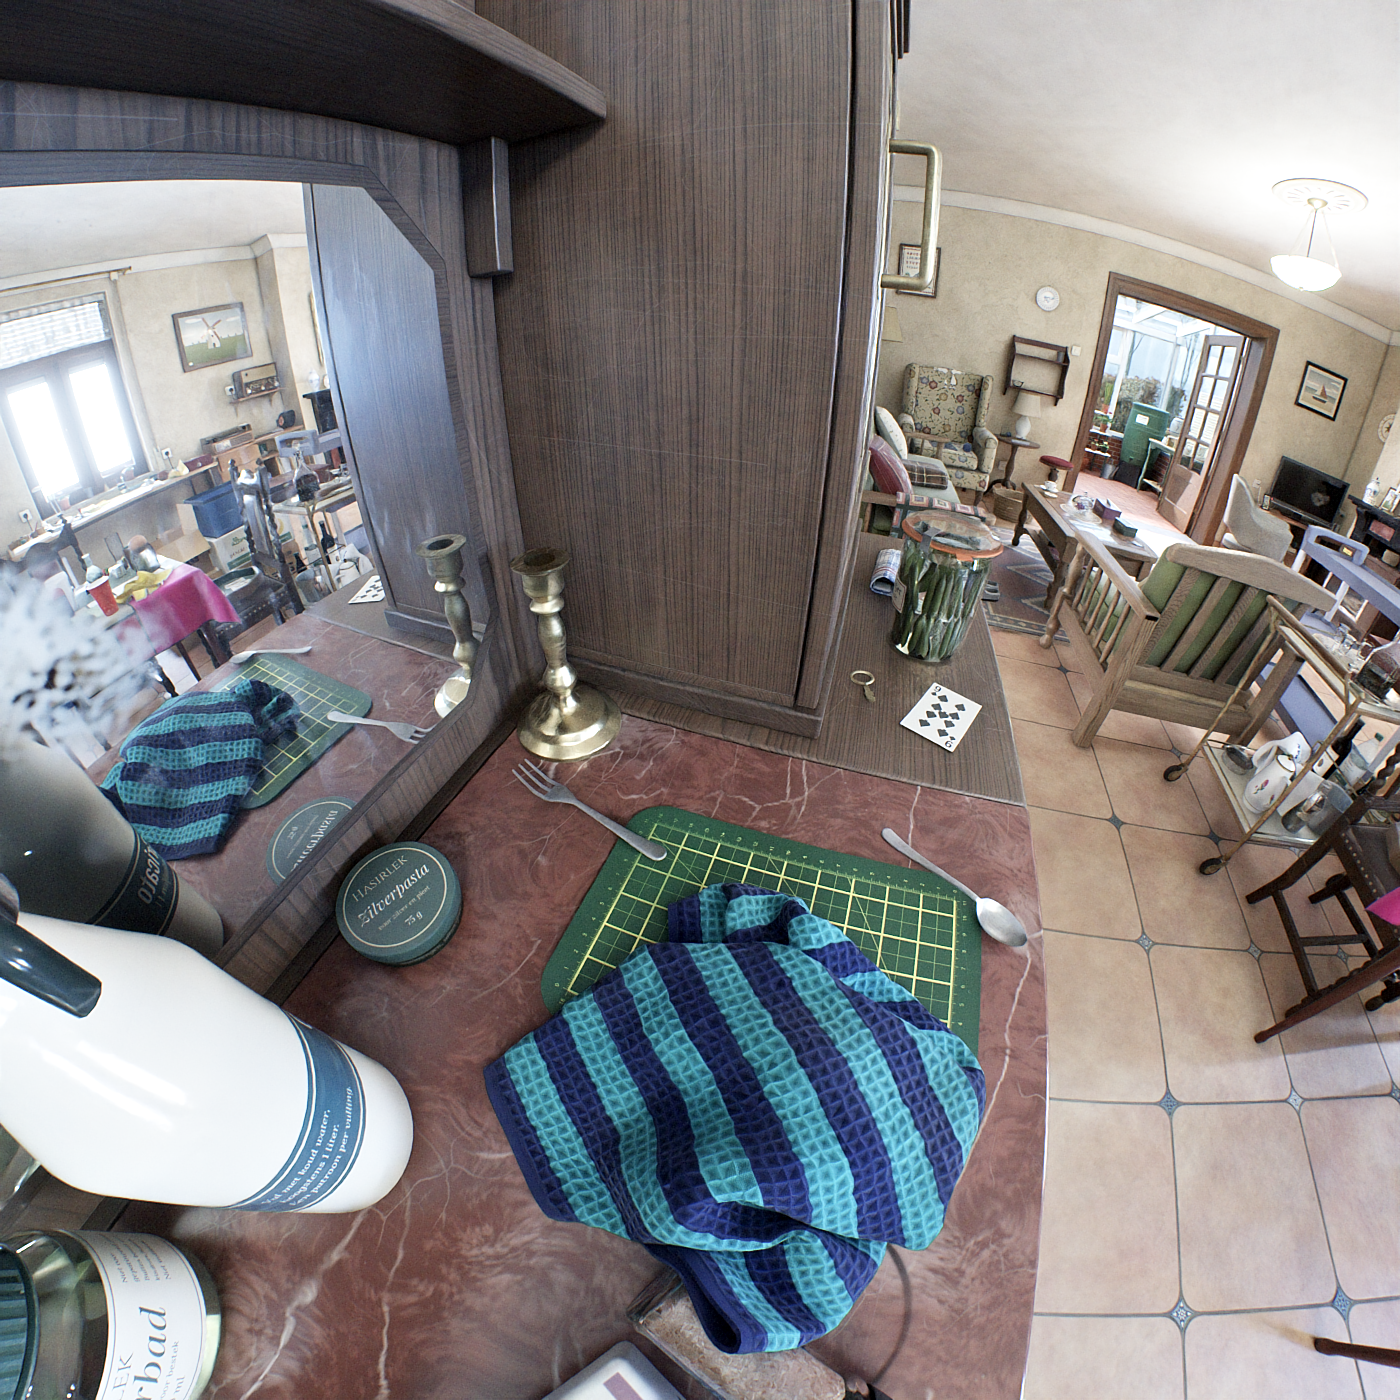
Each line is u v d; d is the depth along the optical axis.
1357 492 2.411
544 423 0.376
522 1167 0.174
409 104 0.166
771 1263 0.129
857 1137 0.160
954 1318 0.102
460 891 0.298
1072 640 1.827
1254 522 2.137
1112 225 2.606
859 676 0.526
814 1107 0.174
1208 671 1.342
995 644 2.173
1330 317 2.022
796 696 0.457
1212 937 0.906
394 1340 0.088
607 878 0.329
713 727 0.463
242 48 0.079
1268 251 1.792
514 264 0.309
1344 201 0.872
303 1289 0.095
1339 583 2.330
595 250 0.288
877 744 0.442
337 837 0.283
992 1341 0.088
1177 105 0.969
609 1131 0.191
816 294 0.264
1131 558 2.131
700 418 0.334
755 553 0.377
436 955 0.273
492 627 0.415
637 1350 0.100
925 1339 0.097
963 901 0.304
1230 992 0.763
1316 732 1.302
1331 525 2.585
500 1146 0.183
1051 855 1.237
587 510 0.408
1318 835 0.889
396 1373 0.076
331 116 0.153
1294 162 0.879
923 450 3.658
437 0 0.101
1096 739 1.624
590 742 0.432
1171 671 1.397
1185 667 1.379
